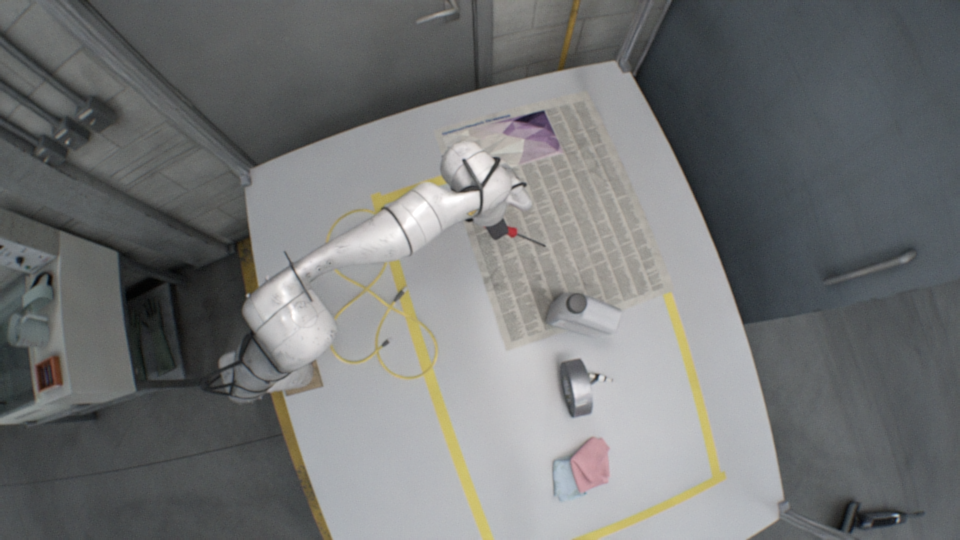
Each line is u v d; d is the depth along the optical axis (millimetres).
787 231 1080
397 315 1083
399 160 1175
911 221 604
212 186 1420
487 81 1456
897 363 1725
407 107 1475
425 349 1063
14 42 440
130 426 1744
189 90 939
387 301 1091
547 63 1473
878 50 549
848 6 574
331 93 1239
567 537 949
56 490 1619
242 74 989
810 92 813
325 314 472
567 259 1105
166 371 1671
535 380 1042
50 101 657
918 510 1474
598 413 1020
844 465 1621
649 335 1059
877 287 750
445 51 1243
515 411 1027
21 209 886
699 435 996
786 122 945
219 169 1345
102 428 1735
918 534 1423
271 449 1736
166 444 1729
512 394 1036
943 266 527
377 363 1057
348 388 1044
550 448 1004
